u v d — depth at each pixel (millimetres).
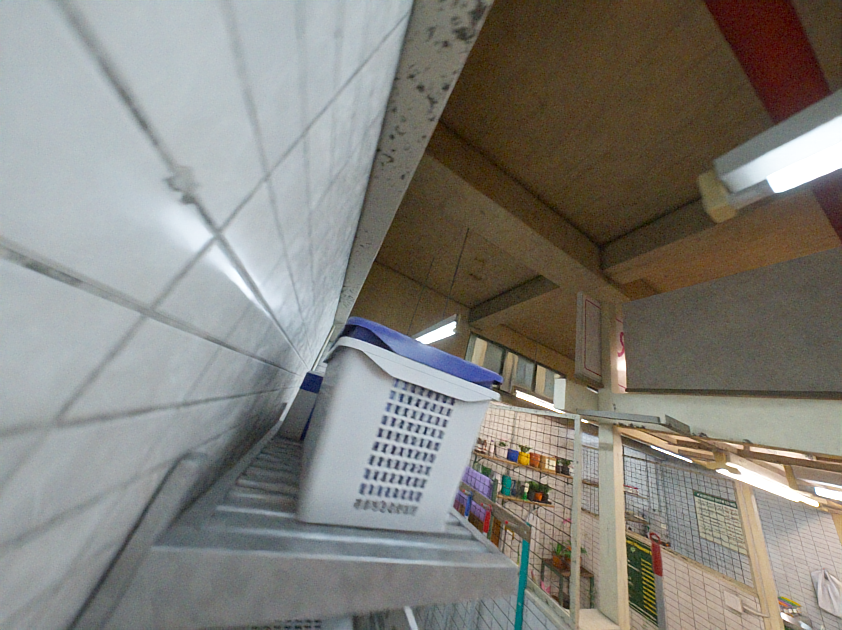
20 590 110
